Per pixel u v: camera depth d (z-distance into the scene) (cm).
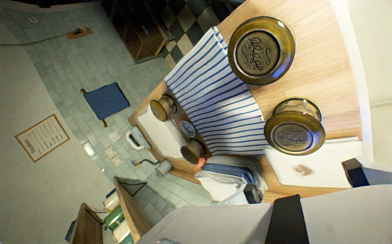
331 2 16.0
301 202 5.2
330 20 16.6
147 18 132.0
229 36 29.4
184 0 113.7
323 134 20.4
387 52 27.9
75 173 99.0
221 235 5.7
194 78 43.5
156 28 134.0
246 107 36.8
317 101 24.6
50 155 89.0
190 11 116.9
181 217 9.2
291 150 25.9
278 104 30.2
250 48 20.9
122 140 129.5
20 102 79.0
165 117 55.3
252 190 10.5
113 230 53.6
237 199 10.5
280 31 16.9
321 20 17.4
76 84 110.4
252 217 6.0
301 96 26.3
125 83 140.9
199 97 46.9
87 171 105.5
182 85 49.2
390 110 29.9
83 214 80.4
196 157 58.2
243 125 41.0
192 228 7.3
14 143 73.5
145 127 104.3
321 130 20.3
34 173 78.4
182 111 59.1
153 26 136.2
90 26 123.3
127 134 118.0
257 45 19.9
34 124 84.3
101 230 85.6
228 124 45.0
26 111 81.2
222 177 45.7
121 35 139.1
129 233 50.0
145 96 153.2
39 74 89.9
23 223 69.4
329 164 26.6
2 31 78.1
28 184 74.5
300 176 33.8
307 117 20.9
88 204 99.7
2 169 68.1
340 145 23.2
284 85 27.6
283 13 20.5
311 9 17.5
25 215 70.4
